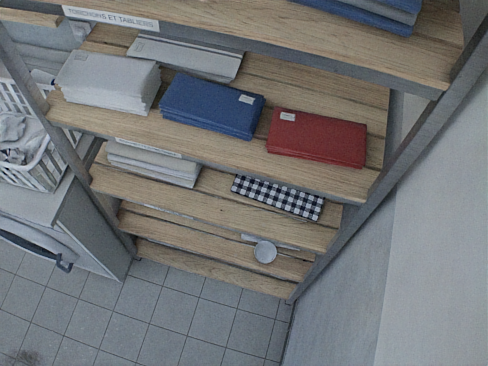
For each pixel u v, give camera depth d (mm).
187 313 1920
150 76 883
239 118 871
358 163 839
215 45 995
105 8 552
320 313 1245
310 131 871
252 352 1847
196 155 875
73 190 1248
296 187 884
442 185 567
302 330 1496
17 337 1818
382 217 851
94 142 1308
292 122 880
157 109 926
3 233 1636
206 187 1262
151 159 1177
